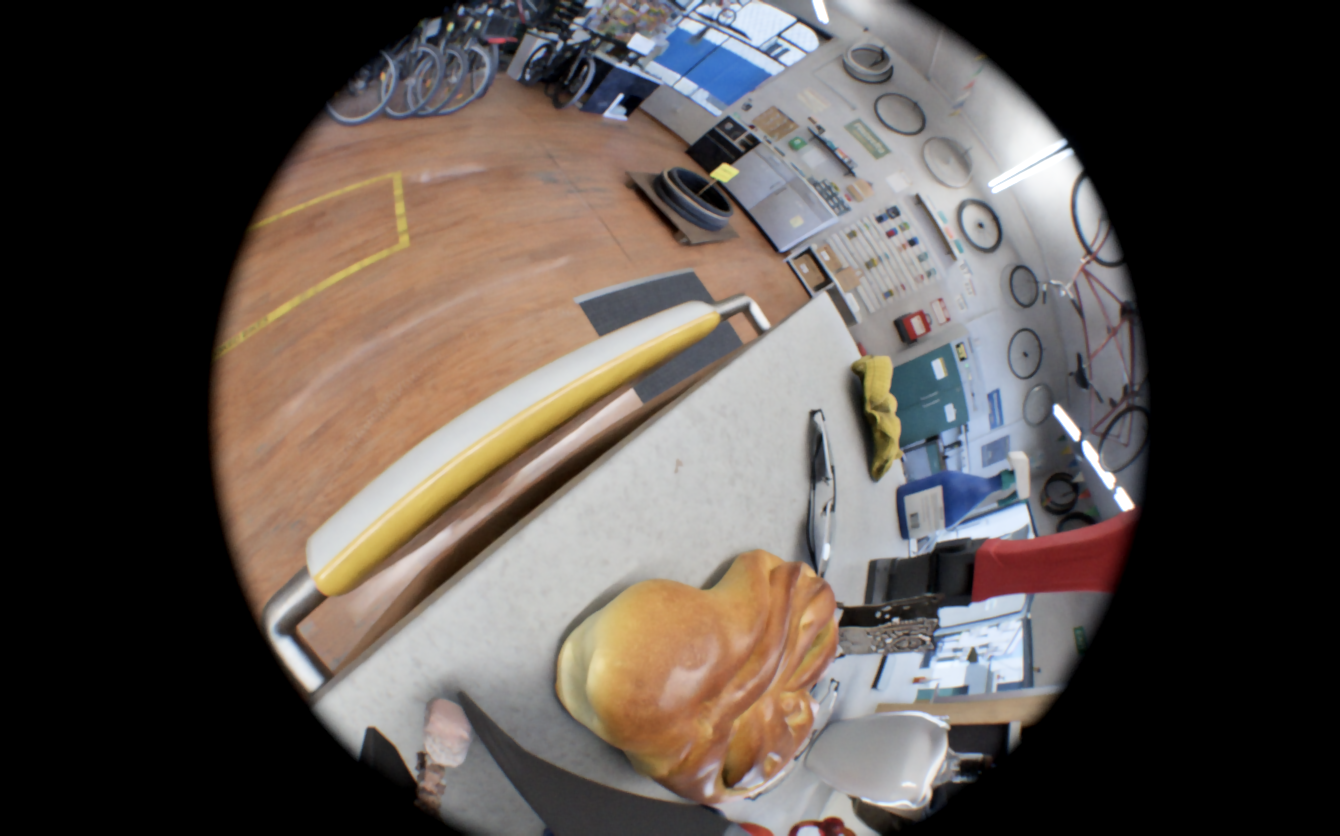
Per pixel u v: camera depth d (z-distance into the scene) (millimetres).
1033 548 87
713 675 62
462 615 59
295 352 286
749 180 2548
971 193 1210
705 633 74
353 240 453
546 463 930
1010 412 1980
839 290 2812
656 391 1305
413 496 106
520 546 83
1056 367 1186
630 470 119
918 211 1871
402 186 609
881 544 287
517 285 1018
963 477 283
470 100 742
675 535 122
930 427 2622
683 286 1655
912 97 874
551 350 1054
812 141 2110
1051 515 1158
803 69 1351
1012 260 1234
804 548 176
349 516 73
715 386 165
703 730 50
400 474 107
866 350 3245
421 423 672
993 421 2236
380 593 382
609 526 106
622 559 104
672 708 52
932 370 2364
